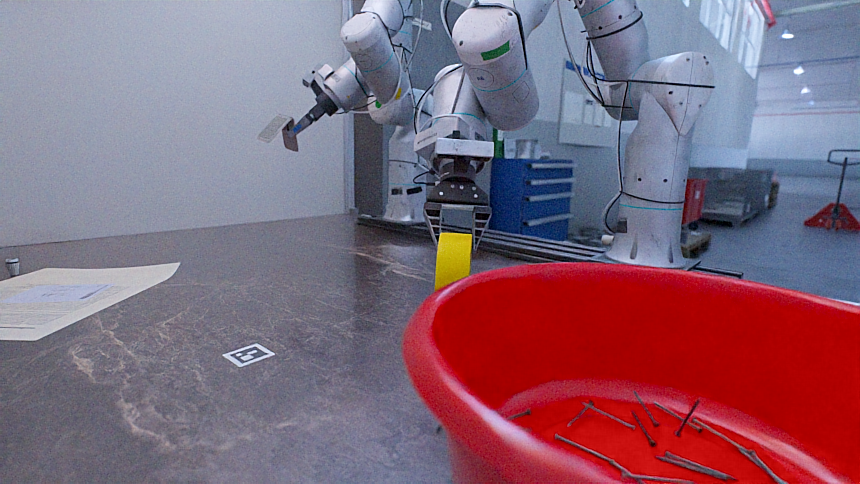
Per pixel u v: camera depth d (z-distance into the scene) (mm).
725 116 10349
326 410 436
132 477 342
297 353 557
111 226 1236
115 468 351
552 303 472
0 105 1044
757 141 38857
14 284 798
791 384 392
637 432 408
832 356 368
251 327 634
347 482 342
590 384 477
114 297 743
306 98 1619
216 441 386
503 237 1221
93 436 389
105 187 1214
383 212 2103
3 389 460
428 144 730
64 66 1117
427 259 1068
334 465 360
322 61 1646
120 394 455
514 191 2788
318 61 1634
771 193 9595
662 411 447
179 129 1327
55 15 1092
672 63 823
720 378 436
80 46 1134
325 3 1622
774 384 403
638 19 870
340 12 1673
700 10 7467
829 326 373
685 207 5747
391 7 1073
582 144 4576
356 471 354
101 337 589
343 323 657
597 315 479
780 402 398
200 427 405
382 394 468
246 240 1234
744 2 10109
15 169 1078
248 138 1483
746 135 13097
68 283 811
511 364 451
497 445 183
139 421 412
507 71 669
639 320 473
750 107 12912
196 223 1400
